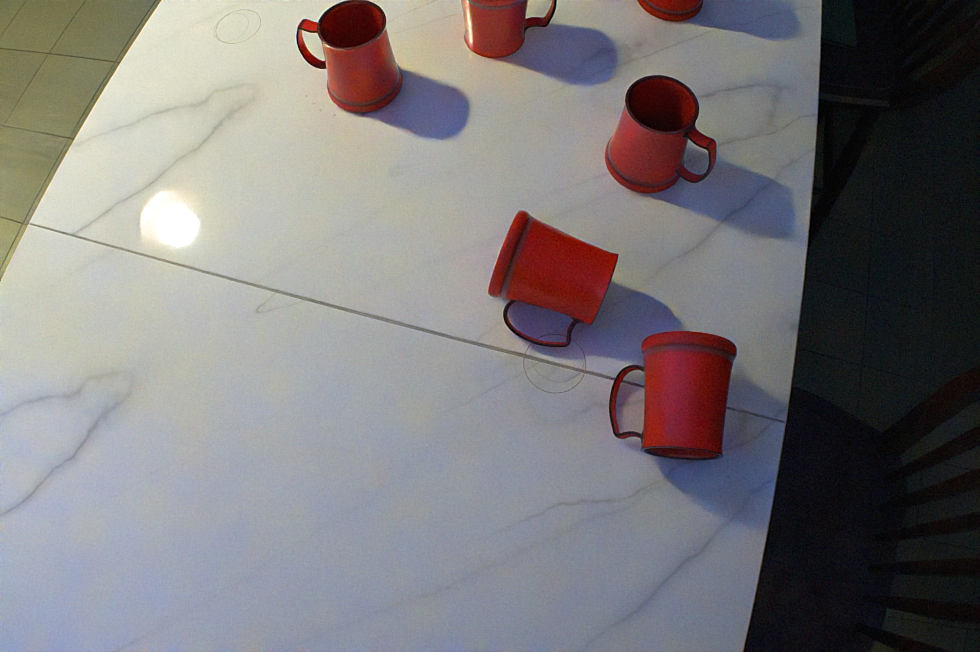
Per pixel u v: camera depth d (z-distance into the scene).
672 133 0.723
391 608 0.659
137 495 0.692
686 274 0.786
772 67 0.897
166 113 0.863
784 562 0.941
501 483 0.704
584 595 0.665
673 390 0.659
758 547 0.681
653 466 0.711
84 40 2.094
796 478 0.983
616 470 0.709
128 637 0.639
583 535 0.686
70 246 0.794
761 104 0.873
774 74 0.892
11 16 2.159
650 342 0.687
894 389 1.694
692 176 0.801
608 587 0.668
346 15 0.803
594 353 0.753
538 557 0.678
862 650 0.895
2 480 0.691
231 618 0.651
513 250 0.695
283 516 0.689
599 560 0.677
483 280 0.781
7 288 0.774
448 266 0.787
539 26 0.891
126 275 0.780
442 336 0.759
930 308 1.775
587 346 0.755
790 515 0.964
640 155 0.768
